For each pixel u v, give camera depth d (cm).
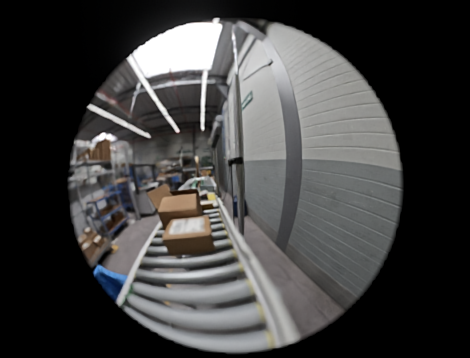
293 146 83.0
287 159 94.4
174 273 20.8
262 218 158.9
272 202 129.9
